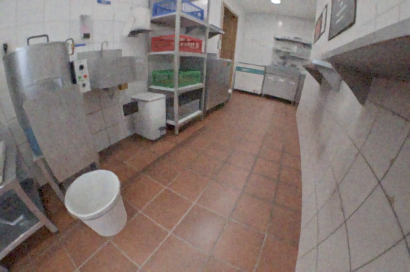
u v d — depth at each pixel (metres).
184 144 1.533
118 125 1.433
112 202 0.565
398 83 0.223
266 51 3.806
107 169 1.101
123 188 0.959
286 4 2.359
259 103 3.250
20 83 0.337
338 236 0.372
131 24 1.024
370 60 0.210
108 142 1.374
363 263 0.194
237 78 4.010
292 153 1.518
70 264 0.433
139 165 1.194
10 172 0.337
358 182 0.384
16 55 0.272
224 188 1.056
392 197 0.199
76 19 0.669
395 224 0.156
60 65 0.488
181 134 1.713
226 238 0.725
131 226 0.725
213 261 0.609
